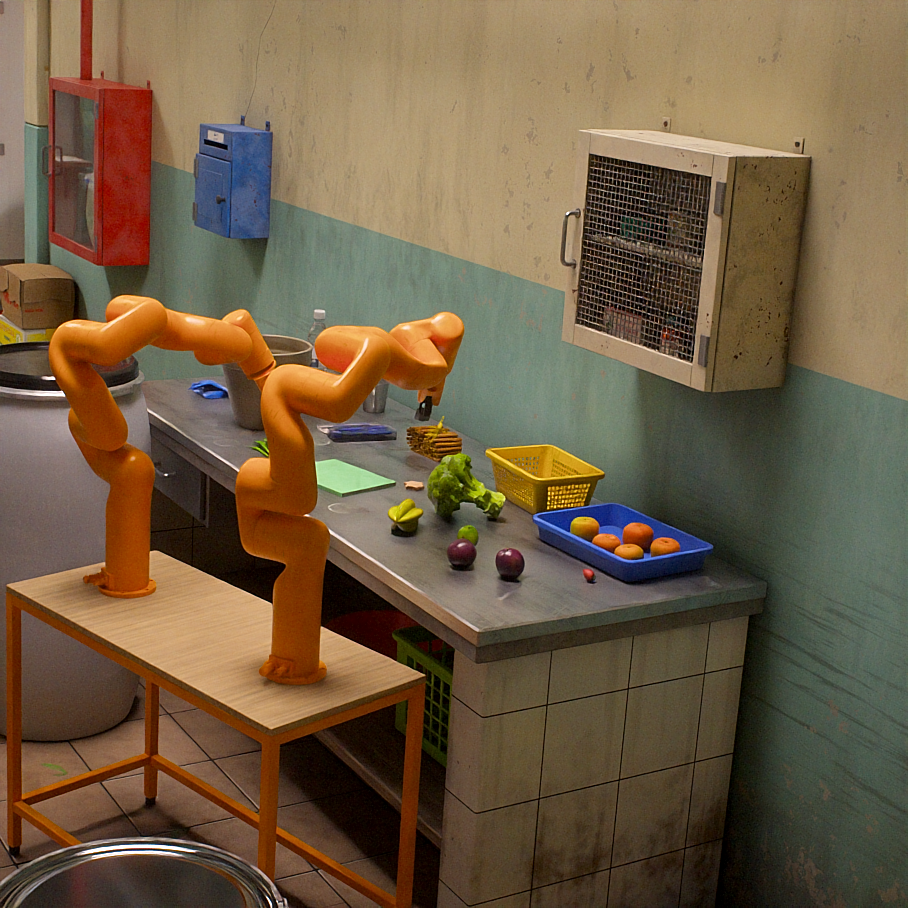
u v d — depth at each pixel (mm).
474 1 4188
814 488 3256
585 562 3408
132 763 3857
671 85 3540
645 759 3366
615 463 3820
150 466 3449
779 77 3251
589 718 3256
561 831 3293
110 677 4225
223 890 2355
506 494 3798
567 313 3578
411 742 3218
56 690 4153
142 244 6278
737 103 3363
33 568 4052
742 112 3352
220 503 4200
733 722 3476
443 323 3280
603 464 3861
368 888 3380
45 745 4205
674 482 3637
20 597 3479
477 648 3015
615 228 3596
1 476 4005
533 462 4118
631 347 3391
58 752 4172
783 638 3368
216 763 4172
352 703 3059
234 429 4247
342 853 3776
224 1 5521
